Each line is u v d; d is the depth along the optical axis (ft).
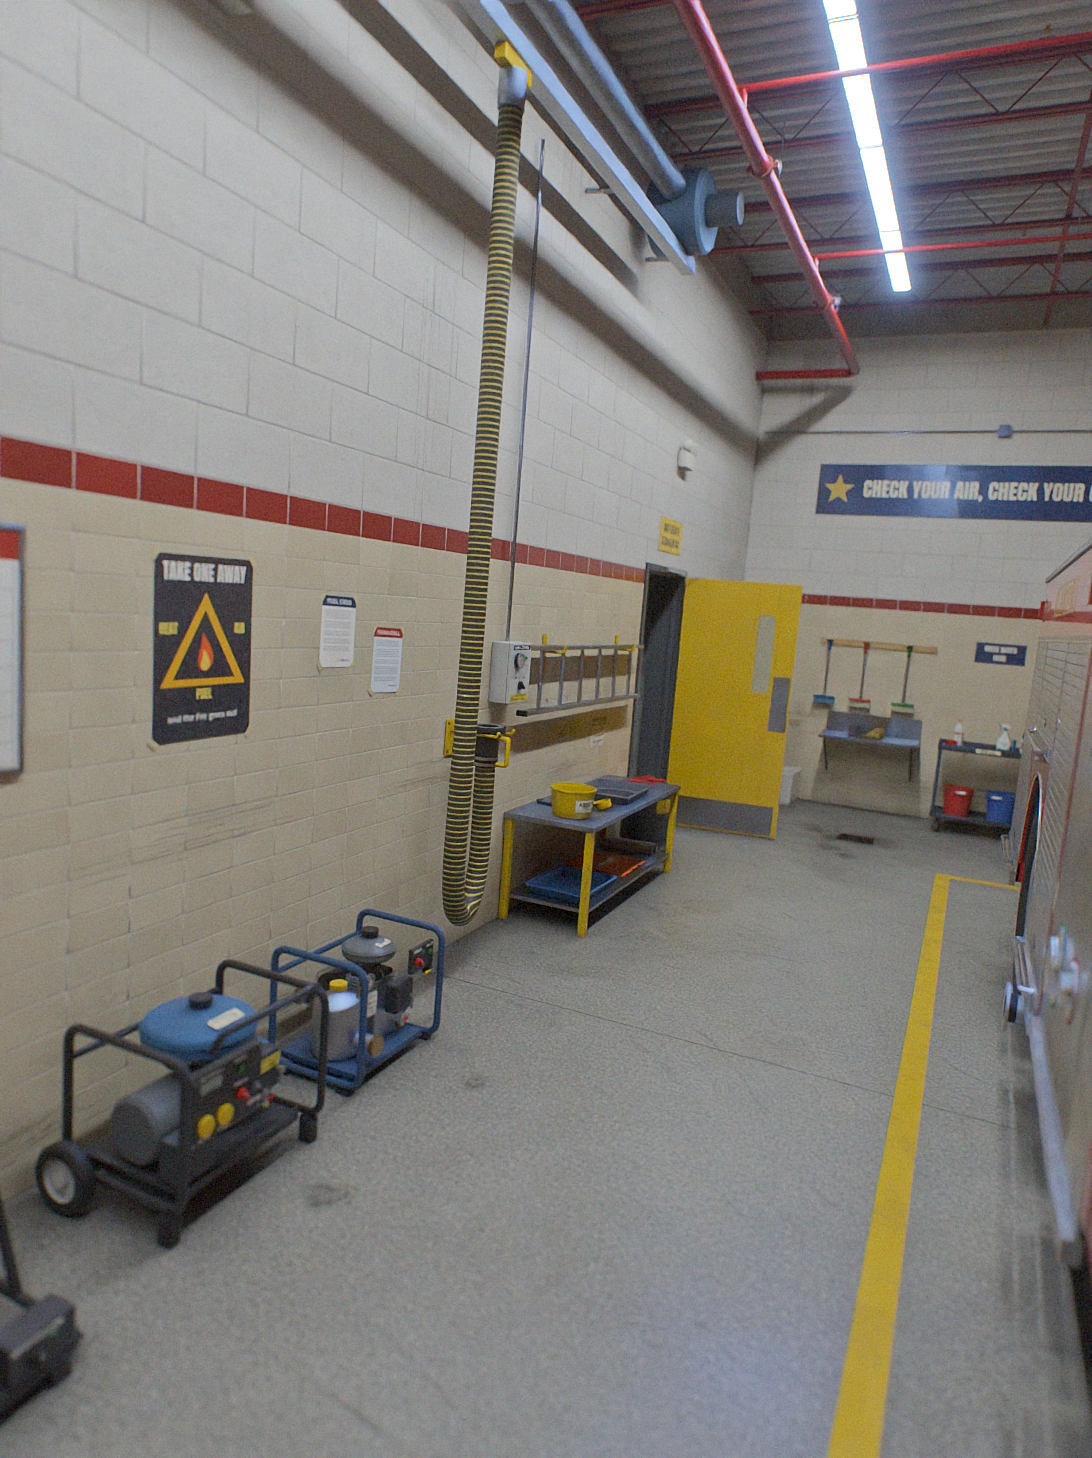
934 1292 8.445
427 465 13.588
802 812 29.626
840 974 16.021
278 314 10.495
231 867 10.902
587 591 19.626
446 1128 10.452
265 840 11.379
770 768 25.435
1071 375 27.604
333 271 11.240
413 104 12.253
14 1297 7.272
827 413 30.539
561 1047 12.583
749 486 31.239
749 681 25.353
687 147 19.105
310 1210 8.900
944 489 29.261
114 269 8.546
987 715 29.297
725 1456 6.627
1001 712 29.127
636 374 20.660
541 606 17.682
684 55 17.632
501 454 15.549
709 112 19.549
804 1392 7.233
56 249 8.013
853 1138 10.894
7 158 7.542
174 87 8.888
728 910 19.066
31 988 8.672
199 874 10.445
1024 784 17.797
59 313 8.109
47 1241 8.222
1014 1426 7.070
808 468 30.920
